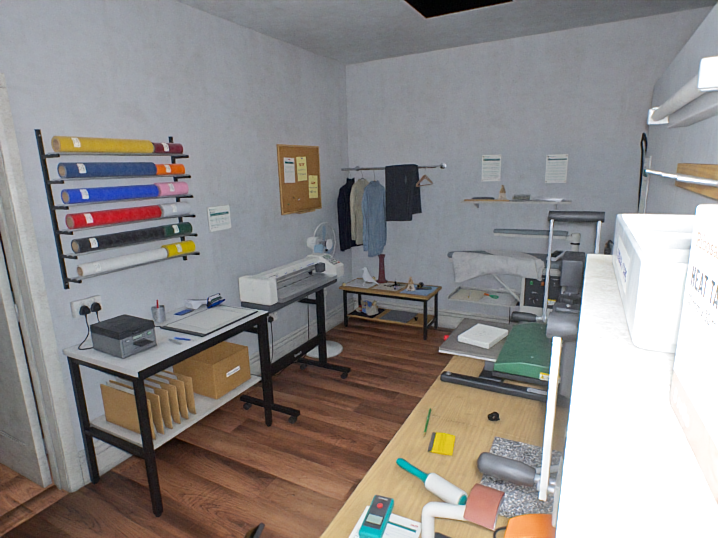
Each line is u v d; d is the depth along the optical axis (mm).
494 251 3851
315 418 2993
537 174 3871
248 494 2310
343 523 1065
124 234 2375
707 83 522
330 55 4115
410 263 4636
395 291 4356
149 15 2551
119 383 2339
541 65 3680
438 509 850
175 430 2277
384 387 3384
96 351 2210
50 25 2104
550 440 542
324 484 2365
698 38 986
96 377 2444
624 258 321
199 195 2980
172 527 2110
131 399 2221
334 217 4564
